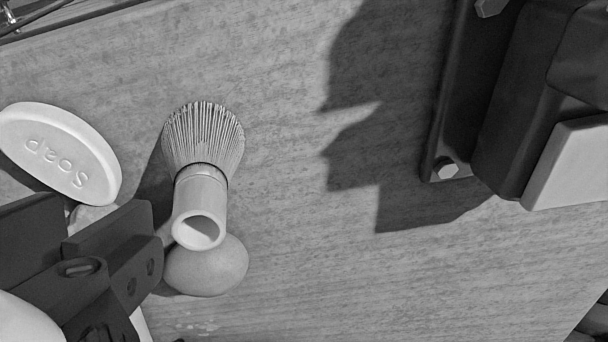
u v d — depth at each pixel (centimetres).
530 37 18.2
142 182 28.8
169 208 30.5
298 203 29.6
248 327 42.1
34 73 23.3
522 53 18.8
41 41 22.1
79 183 25.9
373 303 38.2
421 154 26.2
